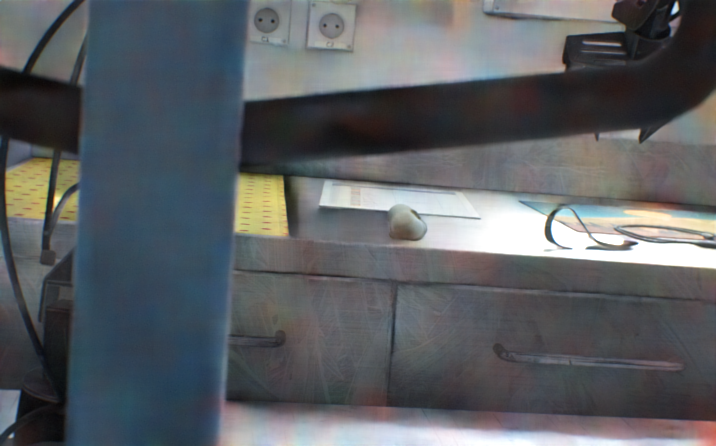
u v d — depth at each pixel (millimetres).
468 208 1695
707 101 2026
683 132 2031
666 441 1224
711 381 1394
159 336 441
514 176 1986
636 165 1999
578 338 1374
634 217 1755
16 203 1407
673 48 455
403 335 1357
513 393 1377
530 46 1990
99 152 430
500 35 1983
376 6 1960
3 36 1922
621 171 1999
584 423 1263
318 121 442
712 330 1385
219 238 439
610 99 449
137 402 444
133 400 444
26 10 1918
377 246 1332
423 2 1965
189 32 426
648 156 1998
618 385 1386
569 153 1987
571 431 1232
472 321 1361
